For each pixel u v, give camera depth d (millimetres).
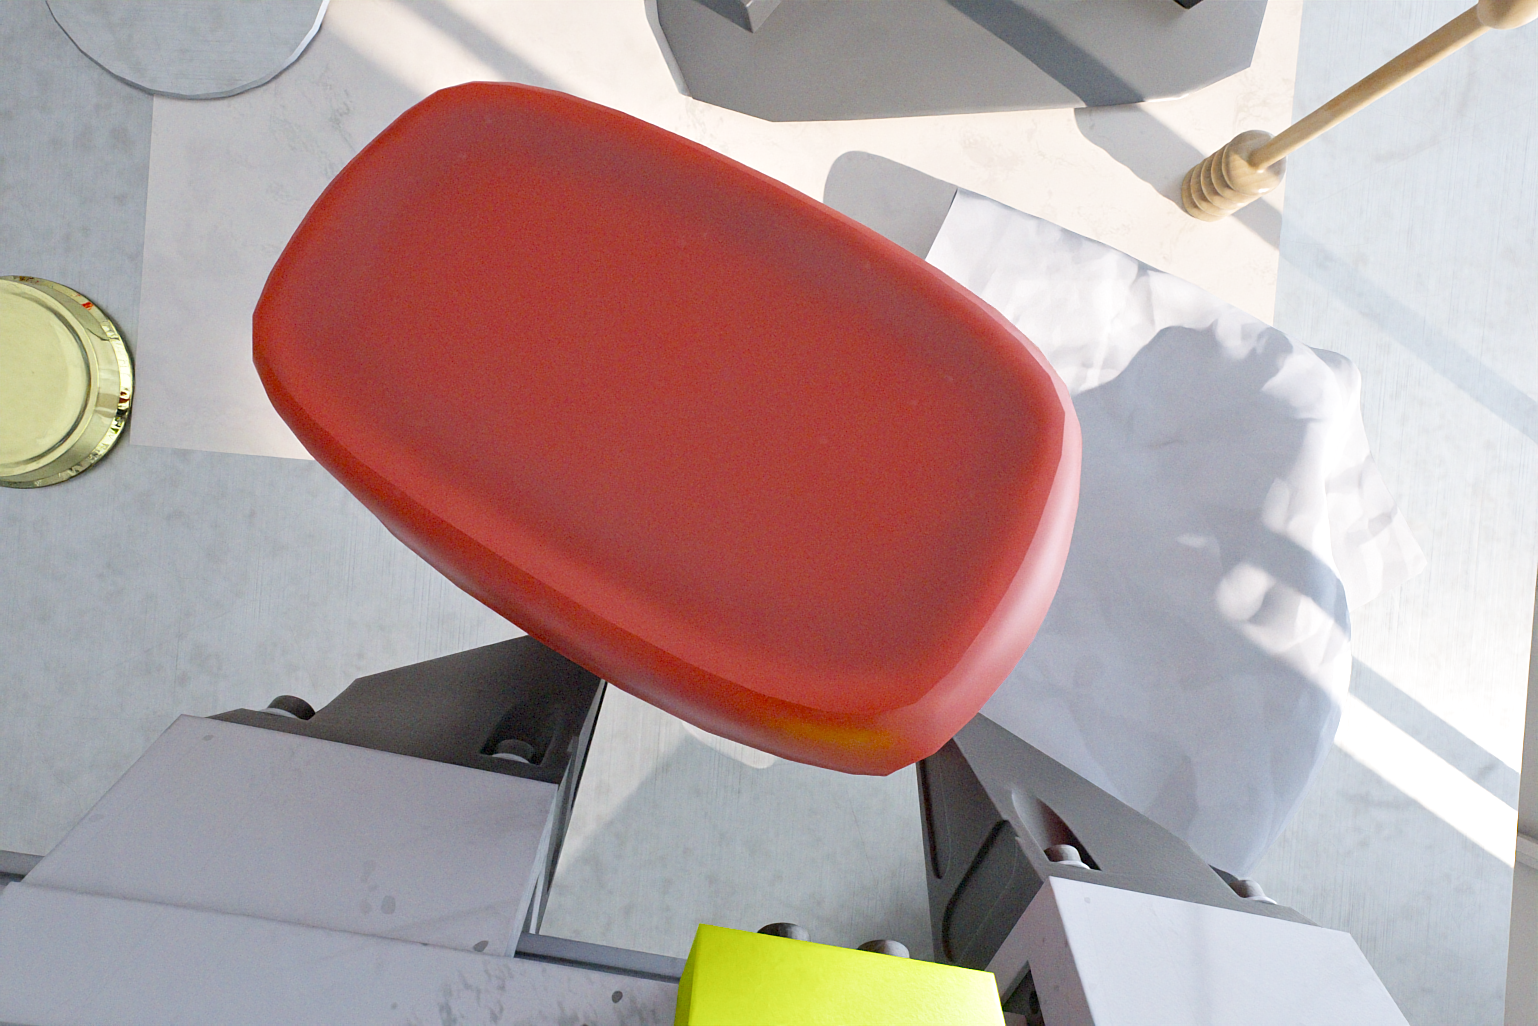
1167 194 267
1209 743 218
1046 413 66
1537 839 351
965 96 258
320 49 250
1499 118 275
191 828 76
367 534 253
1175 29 262
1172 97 264
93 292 247
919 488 66
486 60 253
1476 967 277
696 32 253
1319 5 271
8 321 236
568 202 74
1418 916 276
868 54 256
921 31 257
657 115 257
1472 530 276
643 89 256
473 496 65
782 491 66
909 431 67
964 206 241
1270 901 107
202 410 248
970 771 126
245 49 246
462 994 69
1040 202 265
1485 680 277
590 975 73
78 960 64
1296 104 271
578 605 63
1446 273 275
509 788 88
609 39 255
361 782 84
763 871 262
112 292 247
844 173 260
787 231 72
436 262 72
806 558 64
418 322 70
